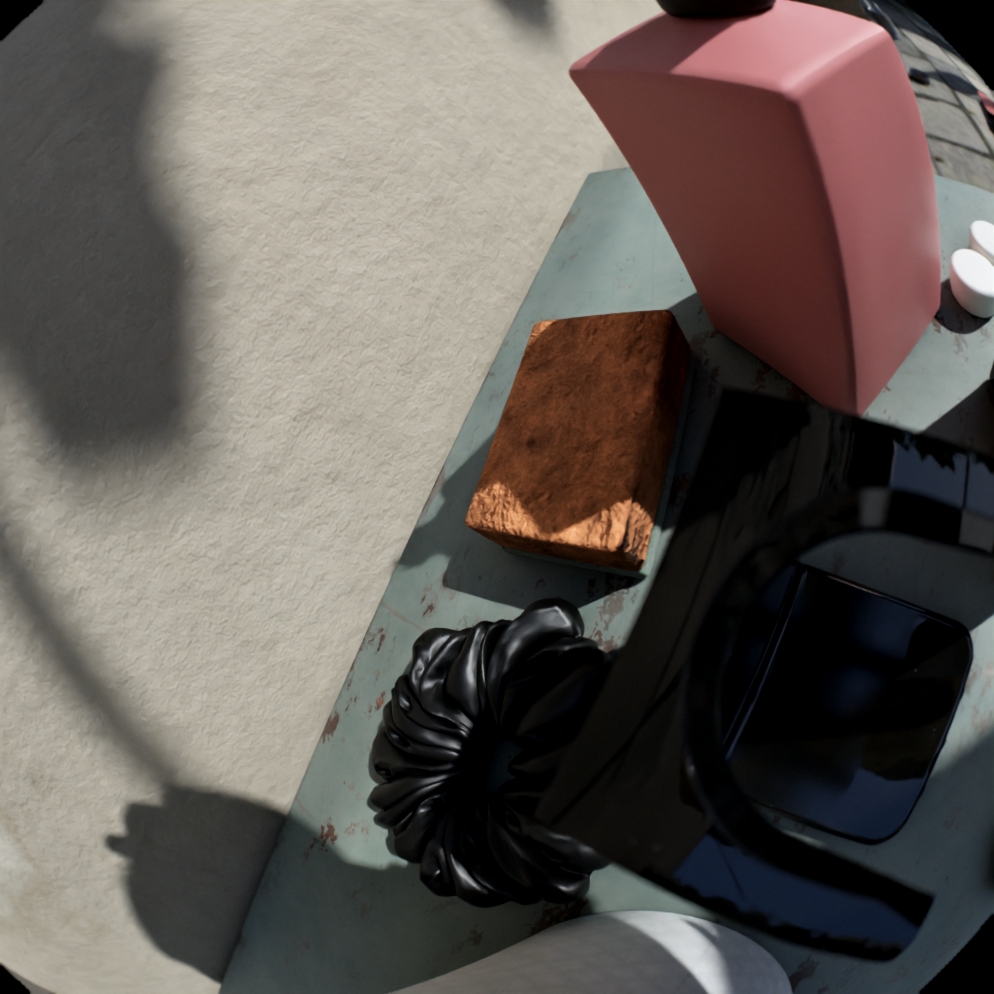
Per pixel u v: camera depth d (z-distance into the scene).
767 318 0.143
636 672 0.063
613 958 0.088
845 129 0.064
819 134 0.063
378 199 0.217
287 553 0.229
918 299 0.115
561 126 0.288
